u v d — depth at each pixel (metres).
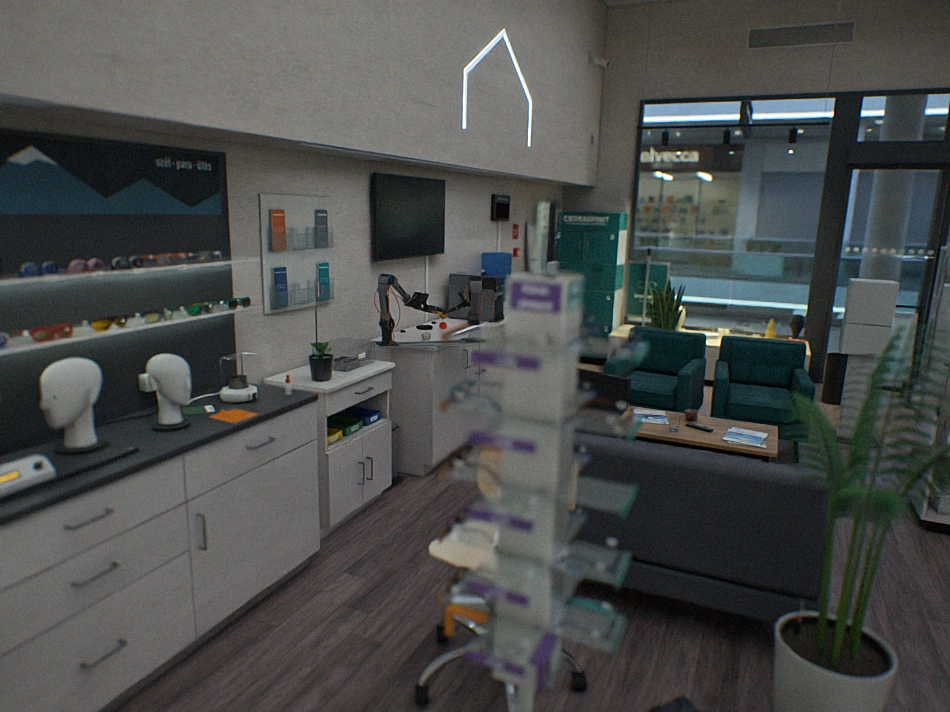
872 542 2.079
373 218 4.373
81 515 2.120
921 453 4.063
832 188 6.898
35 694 2.045
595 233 7.575
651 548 2.851
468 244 5.774
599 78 7.541
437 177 5.119
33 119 2.338
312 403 3.161
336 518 3.626
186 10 2.391
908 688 2.599
